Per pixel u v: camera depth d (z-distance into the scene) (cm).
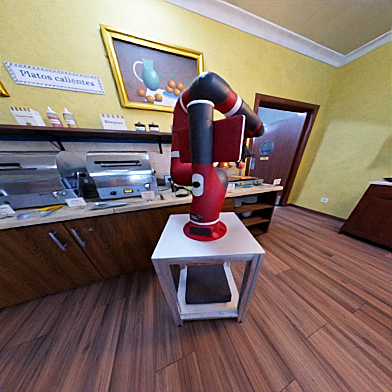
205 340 65.7
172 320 74.4
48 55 79.7
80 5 75.9
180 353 61.5
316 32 116.4
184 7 90.1
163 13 88.3
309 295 85.9
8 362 60.2
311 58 138.4
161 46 93.5
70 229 70.1
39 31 75.0
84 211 67.9
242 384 52.5
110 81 93.9
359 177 158.1
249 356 59.9
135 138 112.8
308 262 113.2
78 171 89.6
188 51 99.4
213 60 109.5
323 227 169.6
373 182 119.2
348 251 125.0
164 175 122.6
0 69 76.0
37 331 71.2
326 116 173.8
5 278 69.6
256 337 66.3
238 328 70.0
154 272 107.5
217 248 45.1
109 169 78.4
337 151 171.3
